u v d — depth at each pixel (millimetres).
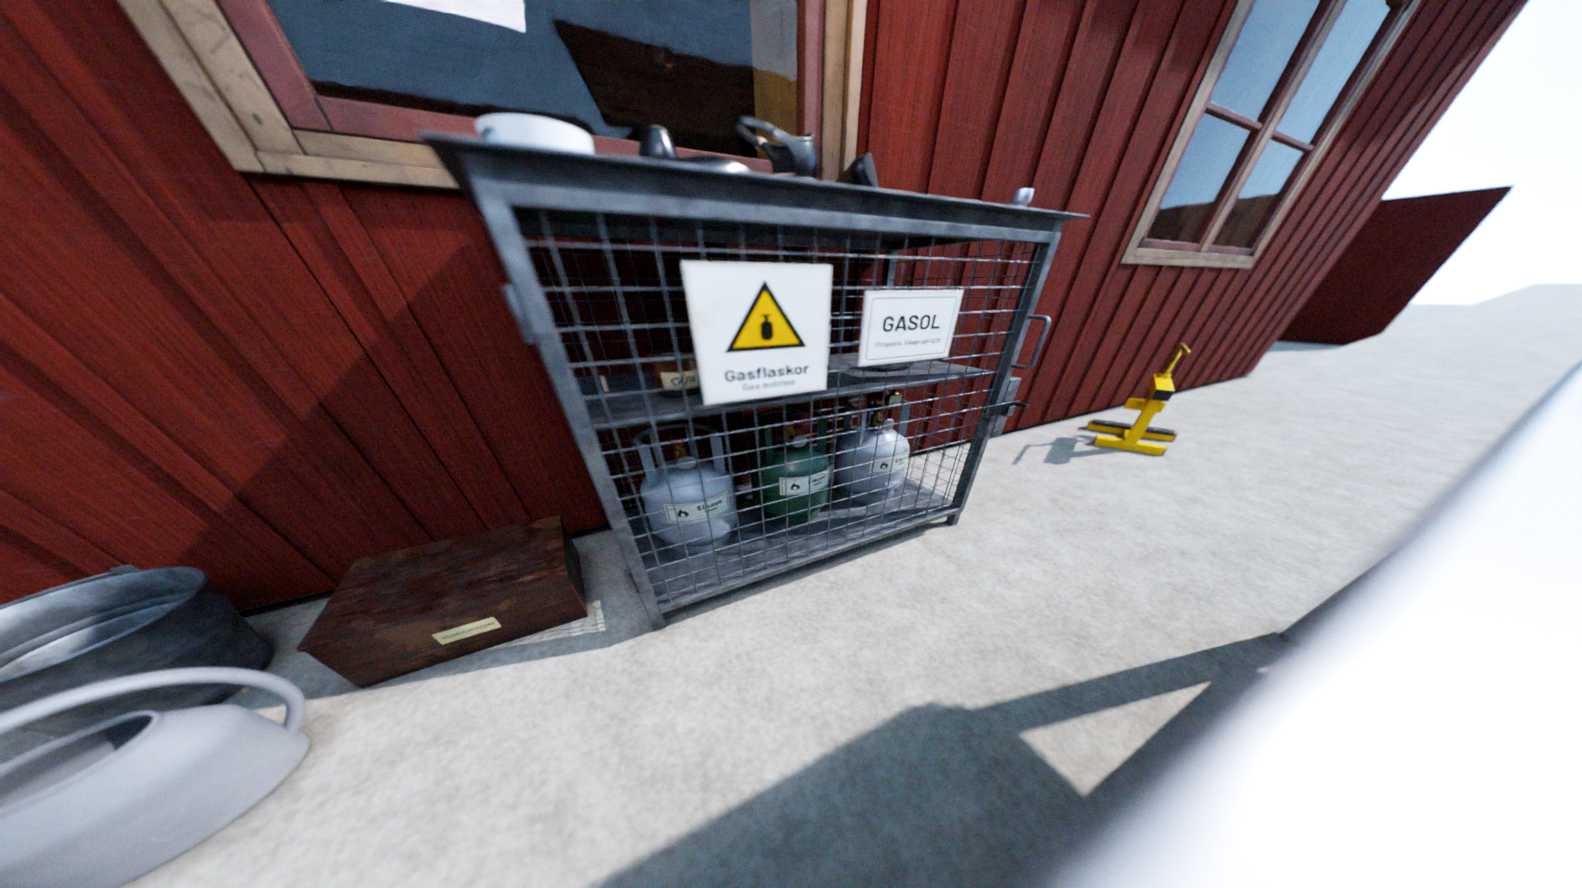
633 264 782
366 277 648
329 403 717
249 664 693
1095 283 1548
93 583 646
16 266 508
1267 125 1499
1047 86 1013
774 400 656
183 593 703
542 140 427
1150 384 1670
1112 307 1692
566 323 784
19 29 434
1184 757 75
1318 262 2450
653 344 911
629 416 573
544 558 795
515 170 356
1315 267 2472
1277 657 95
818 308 549
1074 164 1187
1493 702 51
